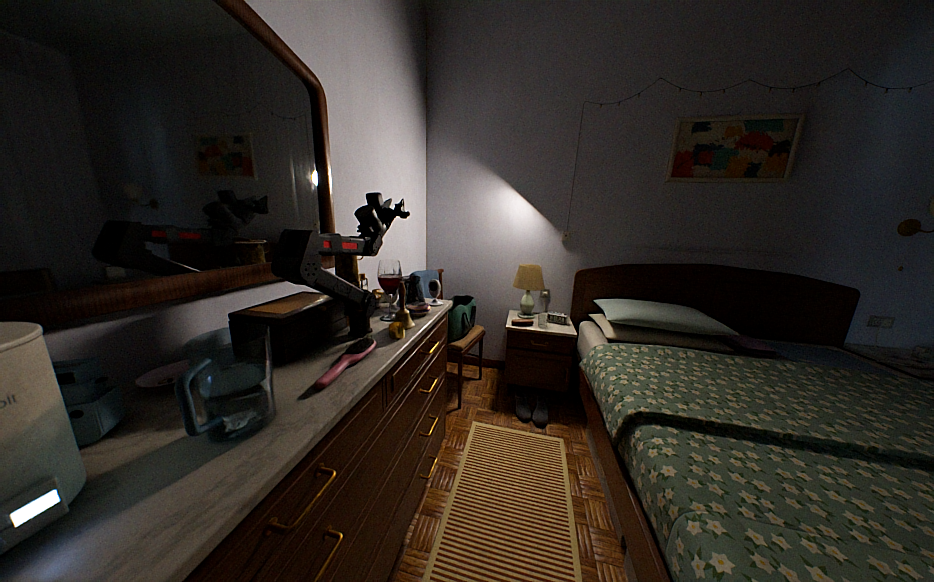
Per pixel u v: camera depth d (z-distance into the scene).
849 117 1.538
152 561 0.273
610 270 1.902
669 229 1.833
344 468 0.568
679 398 1.003
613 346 1.418
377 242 0.833
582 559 0.991
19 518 0.271
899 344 1.693
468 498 1.191
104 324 0.537
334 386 0.573
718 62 1.610
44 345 0.305
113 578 0.260
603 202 1.884
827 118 1.558
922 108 1.470
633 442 0.892
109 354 0.546
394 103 1.557
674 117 1.707
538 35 1.772
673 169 1.753
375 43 1.336
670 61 1.656
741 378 1.162
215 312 0.730
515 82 1.853
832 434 0.848
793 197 1.661
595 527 1.100
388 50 1.454
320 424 0.465
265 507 0.387
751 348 1.486
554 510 1.154
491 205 2.047
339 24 1.092
